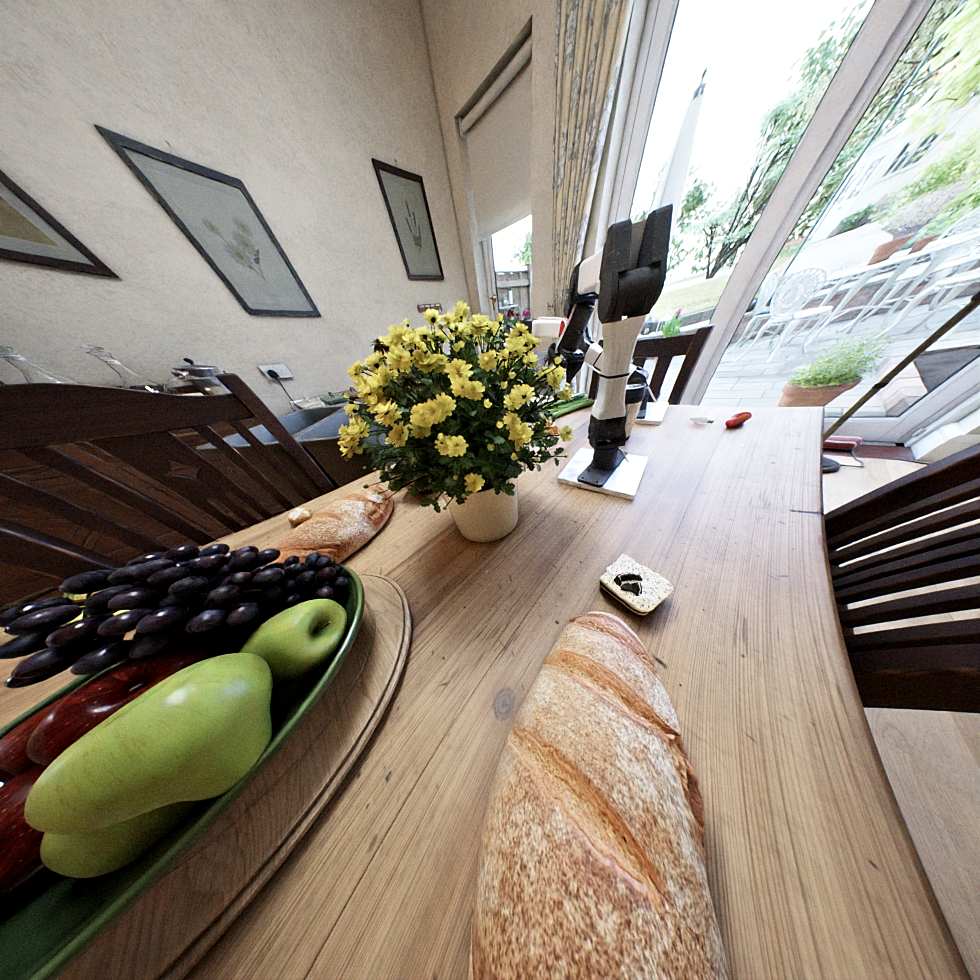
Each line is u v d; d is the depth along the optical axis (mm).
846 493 1501
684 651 330
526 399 276
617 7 1535
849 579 517
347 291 2133
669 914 180
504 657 343
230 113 1697
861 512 584
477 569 468
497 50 1968
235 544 632
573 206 1862
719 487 572
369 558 529
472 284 2827
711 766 265
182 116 1617
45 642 231
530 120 2024
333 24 1909
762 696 299
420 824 259
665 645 336
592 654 265
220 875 254
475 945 192
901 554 482
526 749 228
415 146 2267
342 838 264
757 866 236
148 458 613
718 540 458
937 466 522
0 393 533
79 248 1505
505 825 203
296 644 252
